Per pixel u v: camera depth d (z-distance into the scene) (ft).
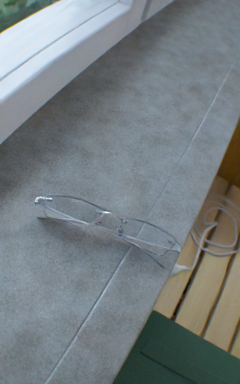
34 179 1.283
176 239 1.272
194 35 2.168
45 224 1.194
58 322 1.022
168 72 1.839
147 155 1.466
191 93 1.778
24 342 0.965
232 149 3.336
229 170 3.515
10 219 1.175
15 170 1.287
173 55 1.953
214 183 3.300
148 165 1.437
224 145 1.611
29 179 1.279
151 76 1.783
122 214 1.282
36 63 1.171
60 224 1.207
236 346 2.447
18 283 1.061
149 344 1.650
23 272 1.085
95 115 1.531
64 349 0.980
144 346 1.640
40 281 1.081
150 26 2.099
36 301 1.043
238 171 3.467
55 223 1.205
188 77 1.857
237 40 2.301
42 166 1.323
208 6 2.552
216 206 3.151
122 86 1.683
